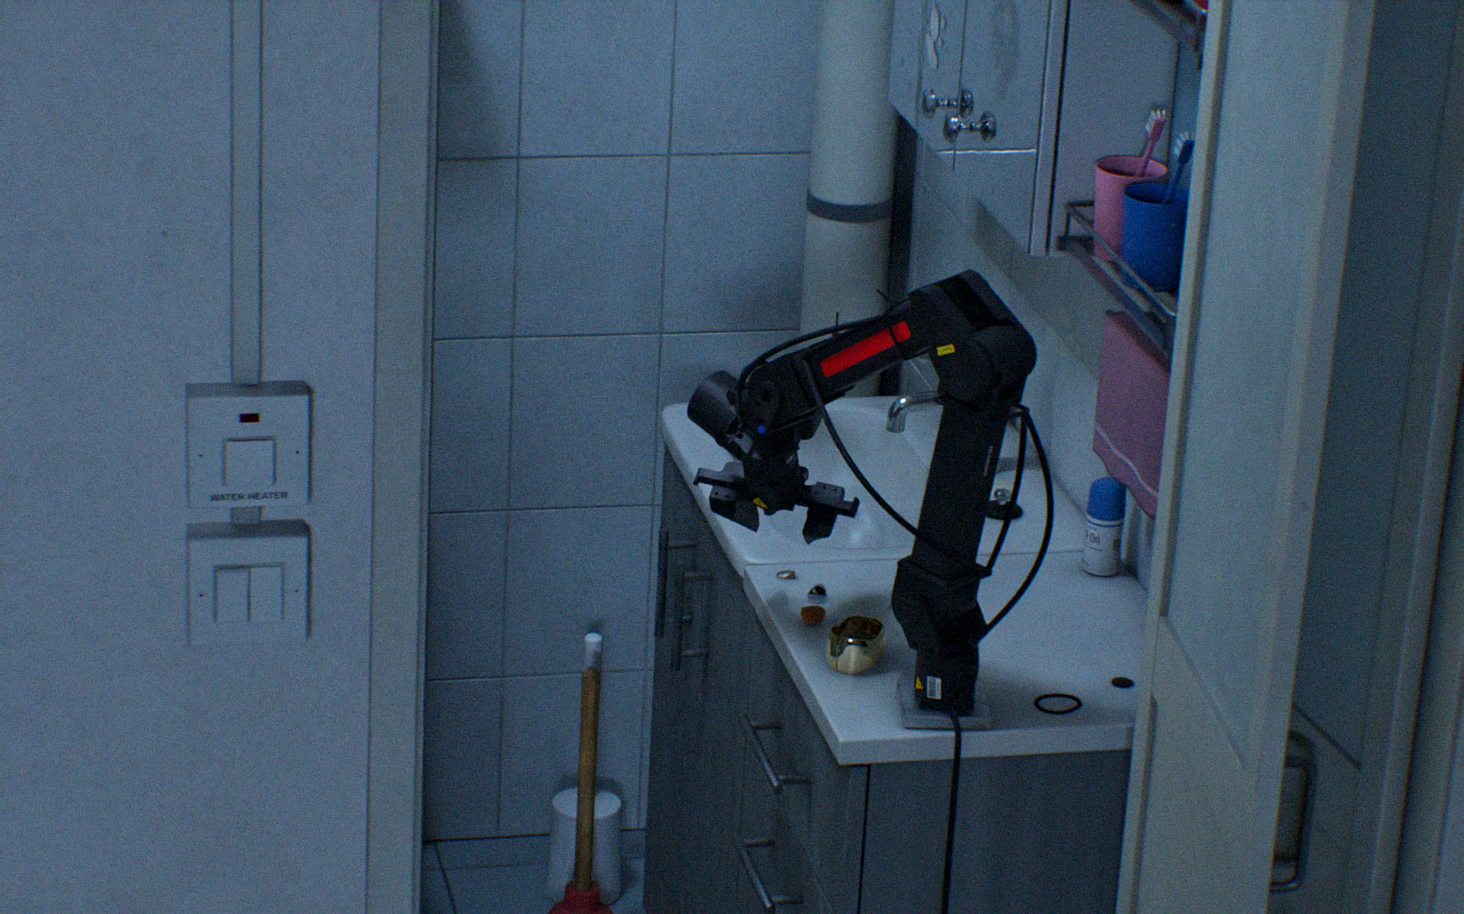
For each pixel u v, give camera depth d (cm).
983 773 358.7
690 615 425.9
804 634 376.0
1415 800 302.9
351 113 256.6
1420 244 292.7
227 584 263.5
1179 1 355.3
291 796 275.6
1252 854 304.2
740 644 401.2
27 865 273.0
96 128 253.0
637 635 501.7
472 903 490.9
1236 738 311.6
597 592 497.9
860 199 469.5
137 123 253.5
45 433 260.6
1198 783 321.2
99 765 271.2
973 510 350.7
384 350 262.6
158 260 257.6
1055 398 420.5
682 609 414.5
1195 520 325.9
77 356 258.9
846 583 388.8
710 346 487.9
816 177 471.0
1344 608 309.5
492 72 467.0
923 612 353.4
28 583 264.6
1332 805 312.5
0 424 259.6
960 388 343.1
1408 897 305.0
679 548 422.0
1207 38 319.0
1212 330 320.3
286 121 255.8
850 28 461.3
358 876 279.4
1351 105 280.3
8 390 258.8
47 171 253.4
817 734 368.1
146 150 254.4
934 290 343.6
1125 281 367.4
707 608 417.4
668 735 441.6
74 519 263.5
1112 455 380.6
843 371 354.0
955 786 354.0
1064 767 360.5
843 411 438.2
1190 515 327.7
